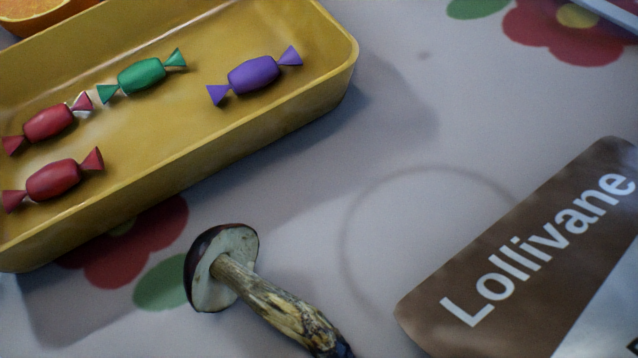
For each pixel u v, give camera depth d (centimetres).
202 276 19.5
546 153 22.2
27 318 23.1
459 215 21.4
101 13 30.7
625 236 17.2
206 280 19.8
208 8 32.5
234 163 25.7
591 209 18.5
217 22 31.9
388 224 21.9
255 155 25.7
